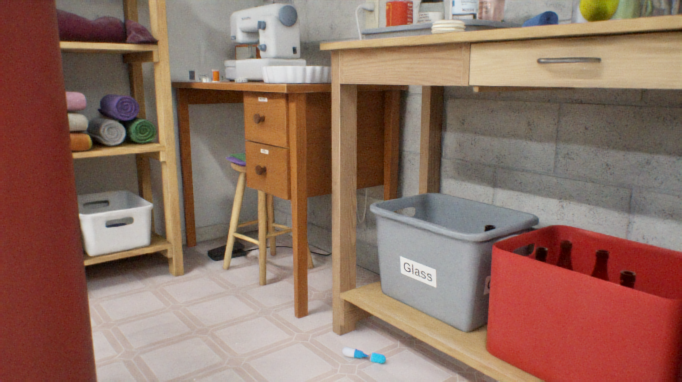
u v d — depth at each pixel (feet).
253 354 4.893
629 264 4.033
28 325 0.872
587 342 3.349
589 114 4.391
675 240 3.998
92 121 6.547
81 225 6.101
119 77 7.114
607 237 4.140
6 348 0.860
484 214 5.000
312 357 4.842
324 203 7.627
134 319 5.593
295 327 5.419
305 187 5.360
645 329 3.053
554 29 2.957
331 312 5.763
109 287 6.436
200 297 6.149
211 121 8.033
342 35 6.805
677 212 3.961
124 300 6.065
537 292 3.589
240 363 4.740
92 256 6.181
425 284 4.576
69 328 0.935
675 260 3.772
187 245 7.943
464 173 5.519
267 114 5.489
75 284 0.945
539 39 3.278
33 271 0.865
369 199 6.808
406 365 4.710
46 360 0.901
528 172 4.929
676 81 2.593
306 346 5.039
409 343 5.097
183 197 7.811
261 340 5.152
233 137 8.305
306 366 4.692
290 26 6.264
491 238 4.092
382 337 5.214
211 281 6.627
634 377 3.140
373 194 6.734
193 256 7.542
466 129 5.427
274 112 5.373
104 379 4.489
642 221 4.169
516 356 3.797
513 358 3.820
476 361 3.912
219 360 4.790
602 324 3.254
